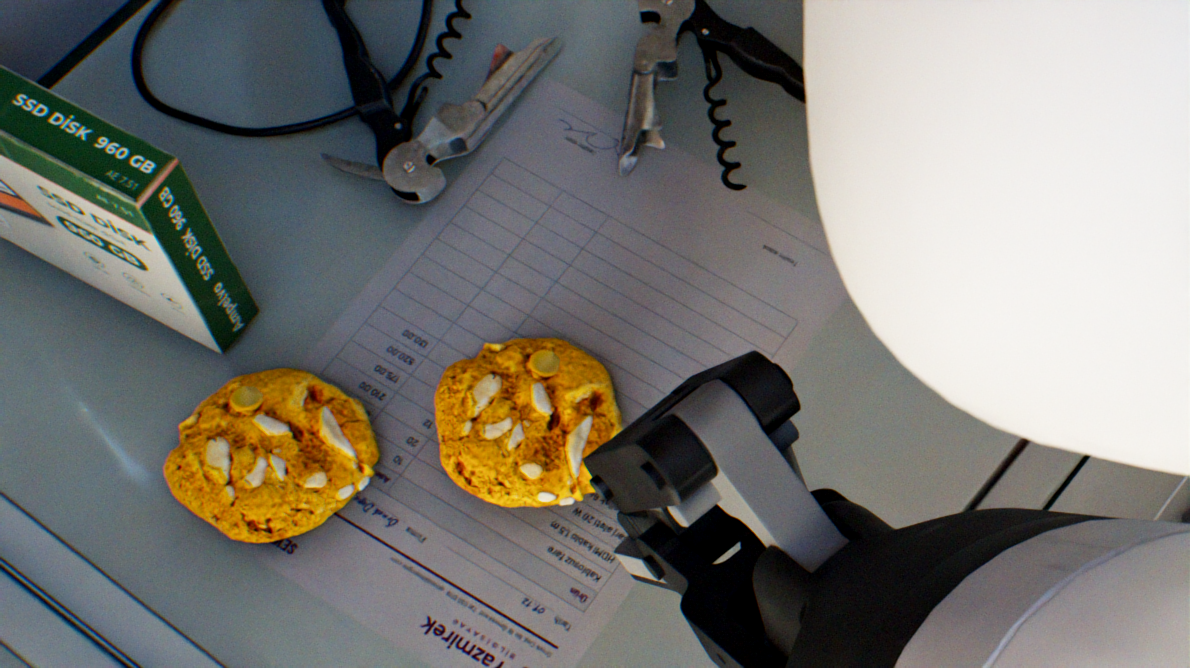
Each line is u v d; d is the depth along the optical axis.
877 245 0.198
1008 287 0.188
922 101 0.189
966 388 0.202
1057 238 0.183
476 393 0.794
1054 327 0.188
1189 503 1.079
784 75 0.862
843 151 0.202
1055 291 0.186
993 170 0.184
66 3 0.908
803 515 0.365
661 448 0.357
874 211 0.197
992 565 0.307
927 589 0.315
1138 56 0.178
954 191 0.187
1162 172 0.179
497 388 0.795
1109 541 0.294
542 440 0.788
